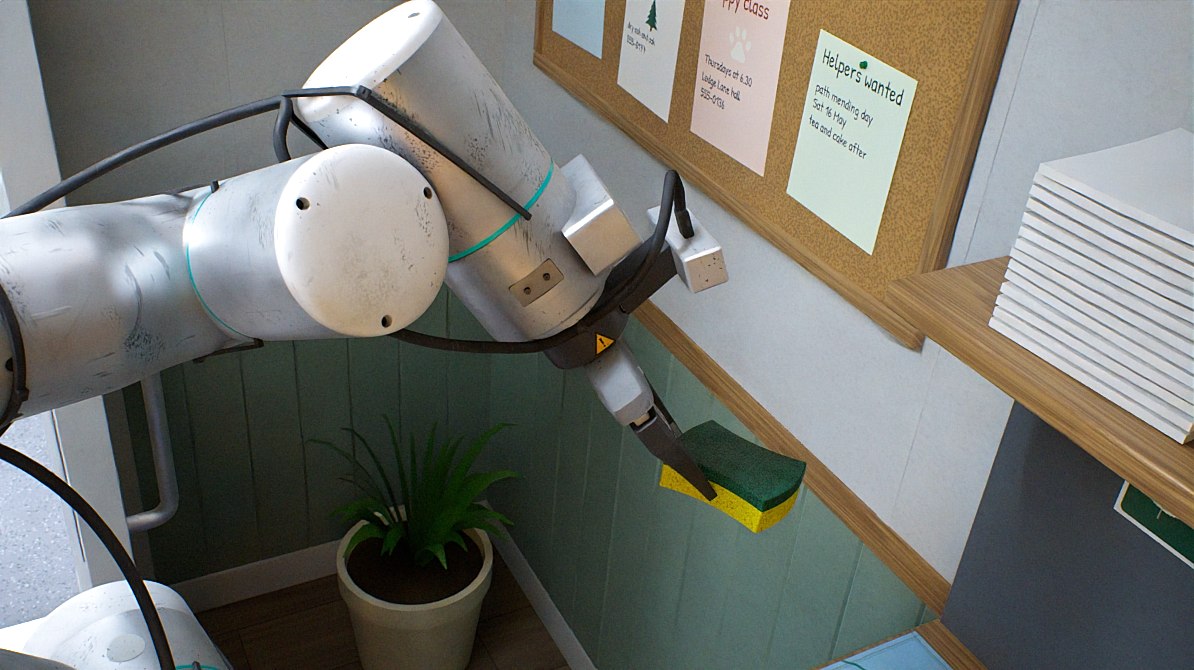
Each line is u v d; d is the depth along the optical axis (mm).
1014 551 1090
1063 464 1016
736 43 1368
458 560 2184
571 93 1785
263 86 1857
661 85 1542
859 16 1168
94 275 571
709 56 1425
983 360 804
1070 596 1038
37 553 2457
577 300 661
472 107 607
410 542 2185
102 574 1138
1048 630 1070
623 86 1637
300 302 552
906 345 1216
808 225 1310
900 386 1238
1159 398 727
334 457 2312
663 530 1809
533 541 2357
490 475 2086
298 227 543
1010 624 1114
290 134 1920
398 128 592
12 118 883
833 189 1256
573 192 669
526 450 2294
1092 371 758
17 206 918
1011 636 1116
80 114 1745
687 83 1484
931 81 1095
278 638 2304
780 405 1453
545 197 641
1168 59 884
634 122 1627
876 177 1190
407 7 613
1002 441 1077
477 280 649
